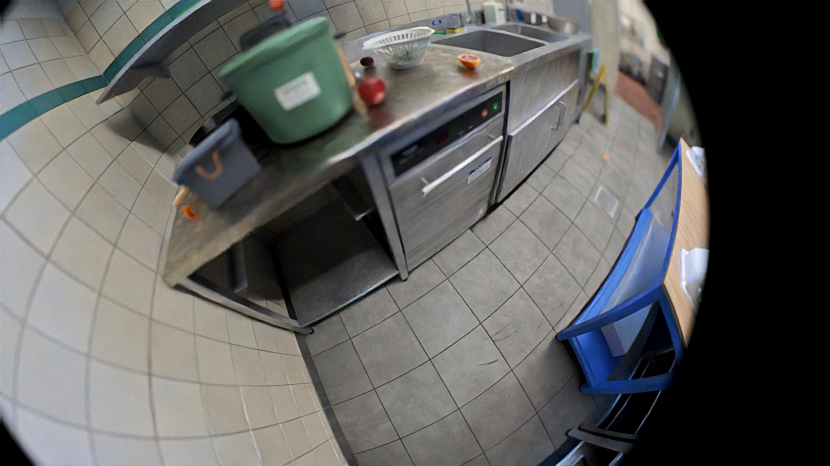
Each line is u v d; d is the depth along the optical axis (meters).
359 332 1.031
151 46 0.369
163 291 0.486
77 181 0.318
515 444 0.330
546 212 0.883
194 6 0.343
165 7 0.438
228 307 0.729
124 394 0.202
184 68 0.660
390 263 1.009
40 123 0.186
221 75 0.388
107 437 0.099
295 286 1.149
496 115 0.561
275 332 0.911
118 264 0.379
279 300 1.161
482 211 0.996
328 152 0.466
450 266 1.030
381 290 1.123
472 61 0.440
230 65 0.360
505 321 0.733
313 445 0.526
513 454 0.297
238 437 0.350
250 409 0.468
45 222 0.196
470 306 0.864
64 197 0.266
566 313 0.560
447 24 0.833
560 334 0.497
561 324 0.550
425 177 0.627
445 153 0.592
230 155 0.469
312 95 0.431
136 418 0.184
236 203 0.503
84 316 0.221
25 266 0.119
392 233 0.729
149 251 0.510
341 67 0.453
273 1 0.310
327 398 0.855
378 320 1.031
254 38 0.374
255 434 0.401
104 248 0.353
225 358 0.544
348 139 0.467
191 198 0.669
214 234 0.467
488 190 0.863
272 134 0.529
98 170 0.407
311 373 0.912
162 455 0.161
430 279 1.041
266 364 0.697
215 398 0.401
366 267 1.050
